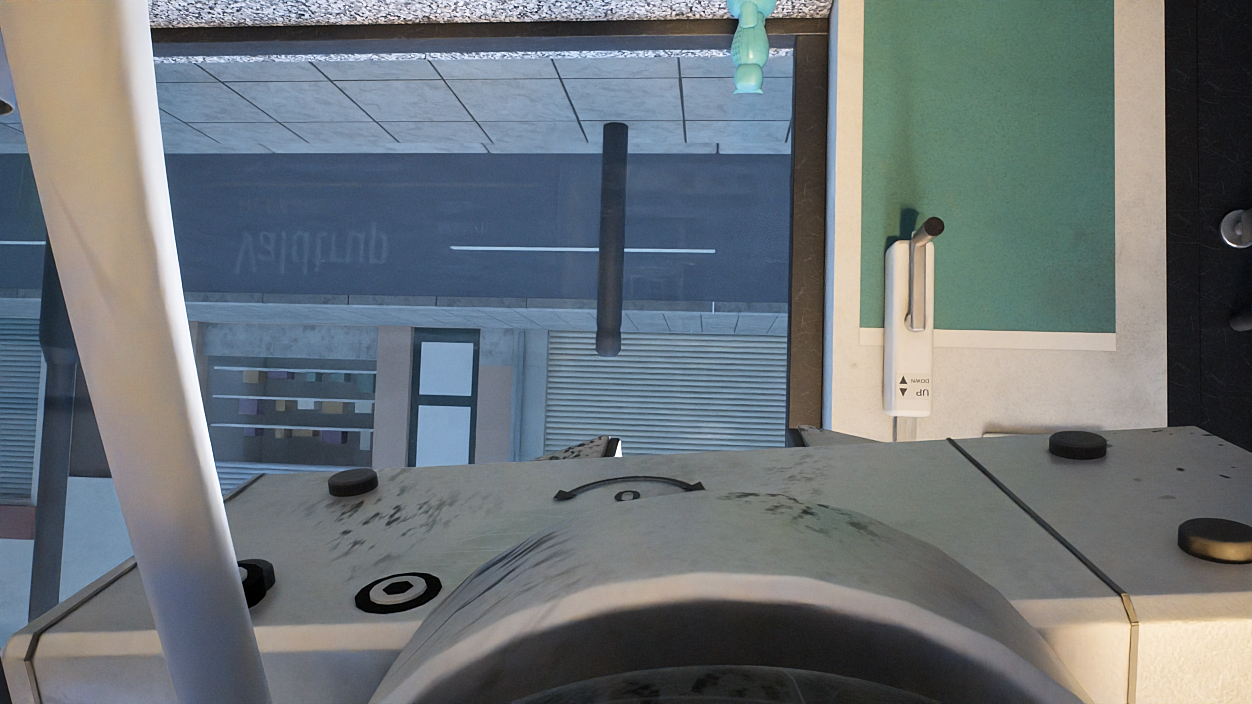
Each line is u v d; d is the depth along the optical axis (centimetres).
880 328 105.8
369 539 8.9
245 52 130.8
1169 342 103.7
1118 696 6.6
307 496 10.5
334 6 119.8
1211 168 105.4
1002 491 8.9
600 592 5.0
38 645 7.3
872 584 5.1
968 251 105.4
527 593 5.4
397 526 9.2
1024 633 5.6
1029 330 104.1
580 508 9.3
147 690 7.2
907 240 100.9
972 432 104.1
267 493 10.7
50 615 7.7
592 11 119.1
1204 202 105.2
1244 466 9.0
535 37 122.8
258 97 312.3
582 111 317.1
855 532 5.9
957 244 105.6
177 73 291.6
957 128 106.6
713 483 9.8
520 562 6.0
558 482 10.3
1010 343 104.2
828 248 113.1
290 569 8.3
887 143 107.3
